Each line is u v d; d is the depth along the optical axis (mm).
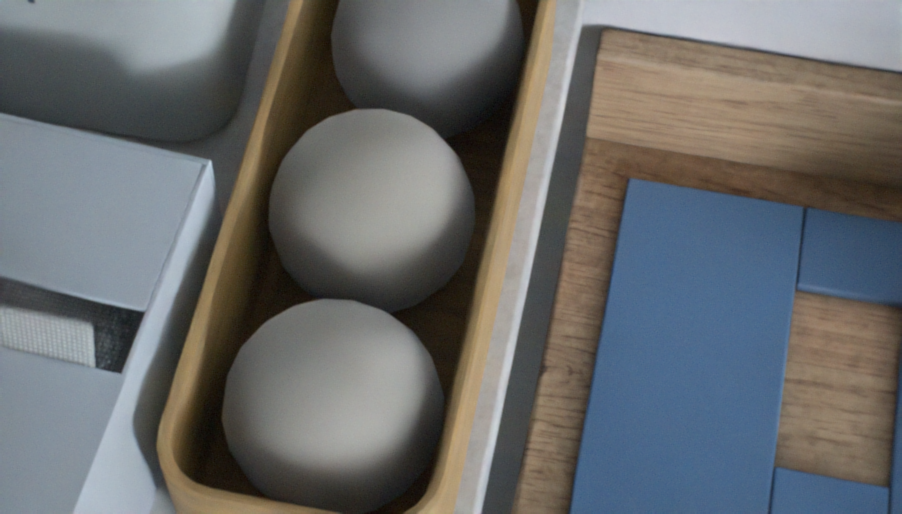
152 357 535
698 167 780
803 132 752
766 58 735
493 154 634
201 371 545
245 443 528
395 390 521
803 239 756
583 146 789
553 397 725
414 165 555
